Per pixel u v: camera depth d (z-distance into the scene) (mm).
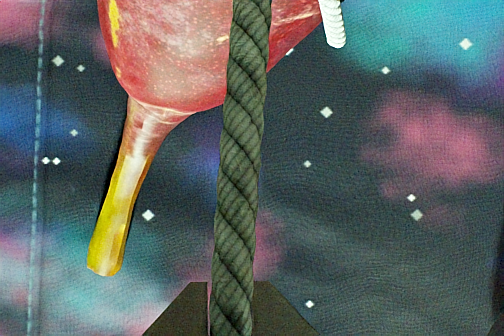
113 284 287
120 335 288
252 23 122
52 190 287
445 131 284
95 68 286
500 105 283
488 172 284
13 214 288
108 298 287
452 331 285
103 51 286
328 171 285
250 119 119
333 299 286
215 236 117
